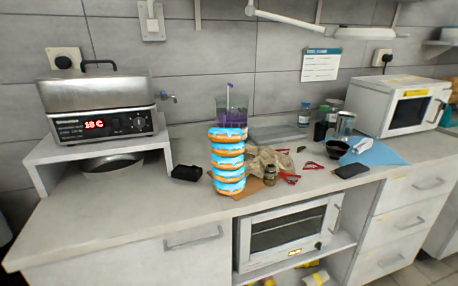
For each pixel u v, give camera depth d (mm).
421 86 909
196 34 846
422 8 1148
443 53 1338
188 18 814
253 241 909
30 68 722
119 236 510
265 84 1029
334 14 999
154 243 587
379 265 1113
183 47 849
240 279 843
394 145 940
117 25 752
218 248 678
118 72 625
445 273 1354
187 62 876
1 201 857
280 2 900
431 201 1040
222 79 952
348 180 714
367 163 802
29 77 731
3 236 676
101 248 507
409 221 1050
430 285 1288
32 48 703
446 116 1189
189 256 651
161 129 741
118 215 563
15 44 686
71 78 554
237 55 931
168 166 702
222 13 845
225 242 677
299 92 1109
